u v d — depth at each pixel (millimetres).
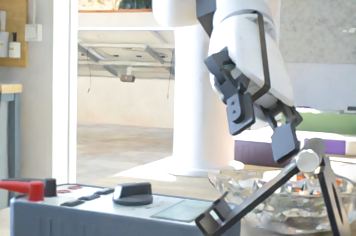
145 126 9717
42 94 2950
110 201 531
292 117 689
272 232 610
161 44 6999
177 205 519
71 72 3033
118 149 7106
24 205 515
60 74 2969
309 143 372
